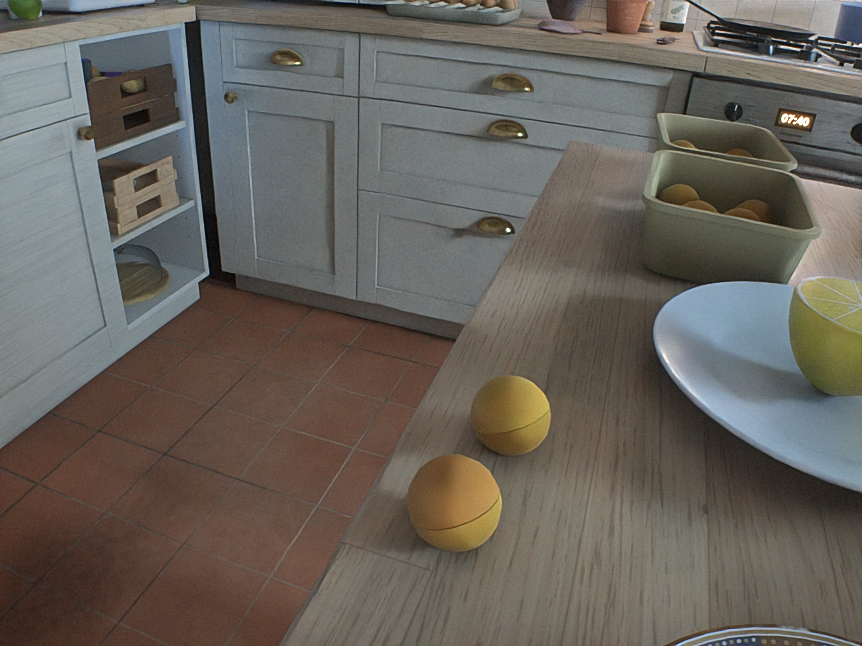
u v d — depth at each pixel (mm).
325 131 1749
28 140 1281
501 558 202
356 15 1563
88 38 1389
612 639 178
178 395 1676
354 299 1967
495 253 1751
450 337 2001
